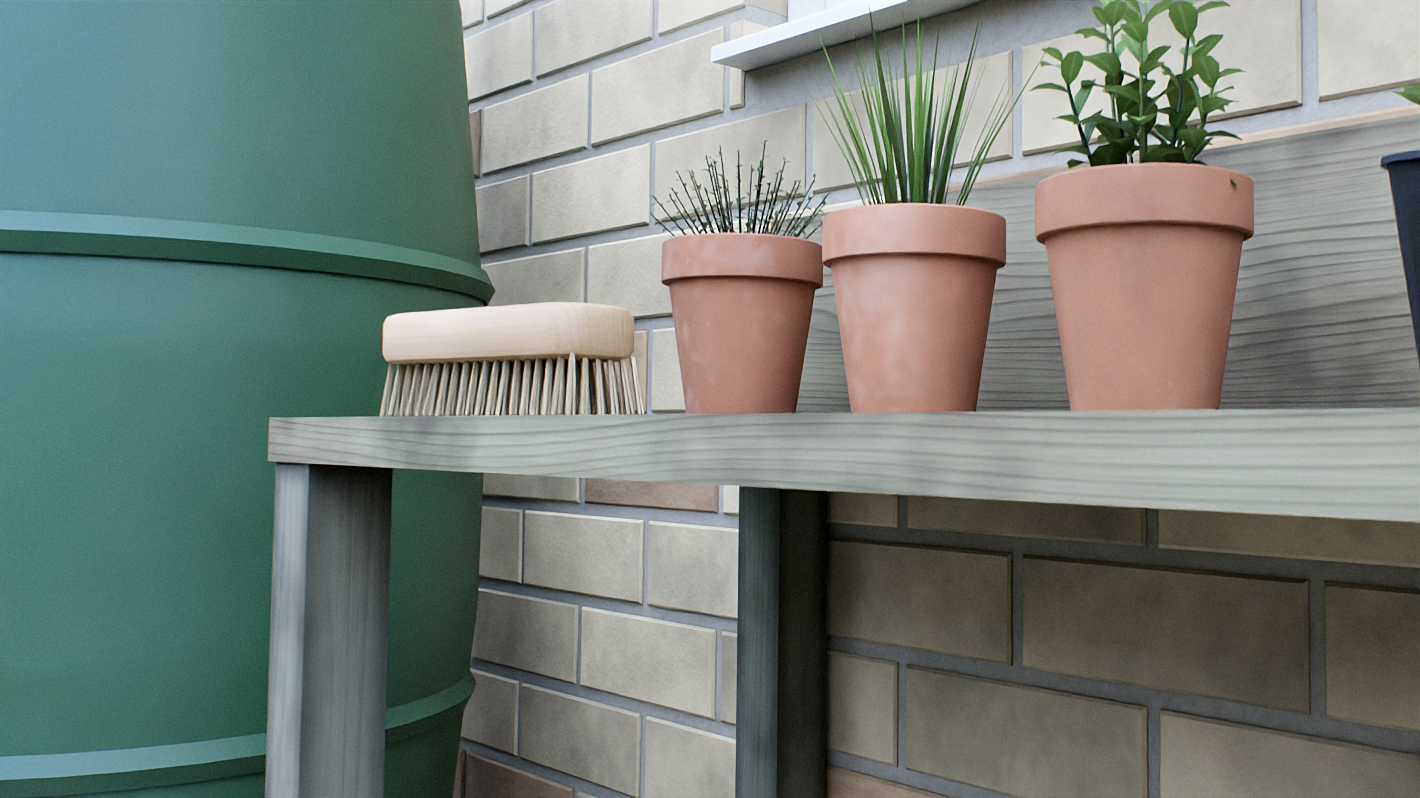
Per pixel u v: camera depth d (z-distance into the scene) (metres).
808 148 1.107
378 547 0.794
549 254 1.386
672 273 0.907
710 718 1.161
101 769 0.940
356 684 0.781
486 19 1.512
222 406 0.986
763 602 1.026
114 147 0.970
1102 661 0.871
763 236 0.891
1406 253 0.563
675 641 1.199
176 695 0.966
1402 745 0.731
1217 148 0.800
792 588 1.025
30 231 0.936
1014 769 0.917
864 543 1.033
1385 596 0.739
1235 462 0.341
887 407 0.784
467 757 1.456
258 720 1.001
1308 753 0.766
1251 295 0.780
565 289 1.359
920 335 0.777
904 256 0.773
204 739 0.978
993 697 0.934
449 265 1.163
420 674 1.133
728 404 0.899
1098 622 0.875
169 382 0.967
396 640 1.099
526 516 1.392
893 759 1.000
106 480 0.948
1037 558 0.913
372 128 1.102
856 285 0.788
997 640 0.933
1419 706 0.723
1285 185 0.767
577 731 1.305
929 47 1.013
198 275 0.984
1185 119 0.696
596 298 1.317
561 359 0.685
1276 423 0.333
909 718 0.990
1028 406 0.894
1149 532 0.853
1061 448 0.380
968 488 0.405
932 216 0.769
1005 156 0.951
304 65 1.058
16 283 0.939
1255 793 0.788
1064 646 0.893
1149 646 0.846
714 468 0.494
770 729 1.014
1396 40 0.750
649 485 1.240
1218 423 0.345
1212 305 0.666
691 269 0.894
